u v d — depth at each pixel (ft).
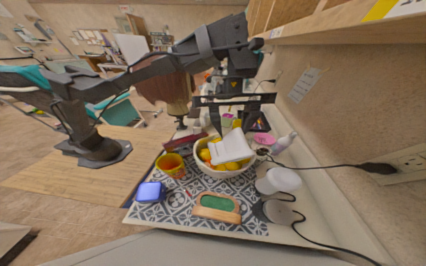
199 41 0.512
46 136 5.599
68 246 2.638
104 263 0.444
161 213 1.075
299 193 1.261
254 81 4.257
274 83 2.674
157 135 2.018
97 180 1.338
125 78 0.678
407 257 0.658
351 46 1.132
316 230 1.009
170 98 1.307
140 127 6.398
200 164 1.032
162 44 13.961
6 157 4.554
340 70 1.204
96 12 12.759
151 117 7.285
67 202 3.351
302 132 1.600
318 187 1.182
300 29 0.458
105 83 0.679
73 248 2.615
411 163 0.680
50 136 5.607
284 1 0.840
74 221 3.004
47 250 2.579
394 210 0.728
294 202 1.186
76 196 1.195
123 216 3.119
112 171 1.436
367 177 0.875
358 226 0.836
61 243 2.674
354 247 0.841
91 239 2.741
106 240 2.734
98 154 1.422
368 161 0.871
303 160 1.429
